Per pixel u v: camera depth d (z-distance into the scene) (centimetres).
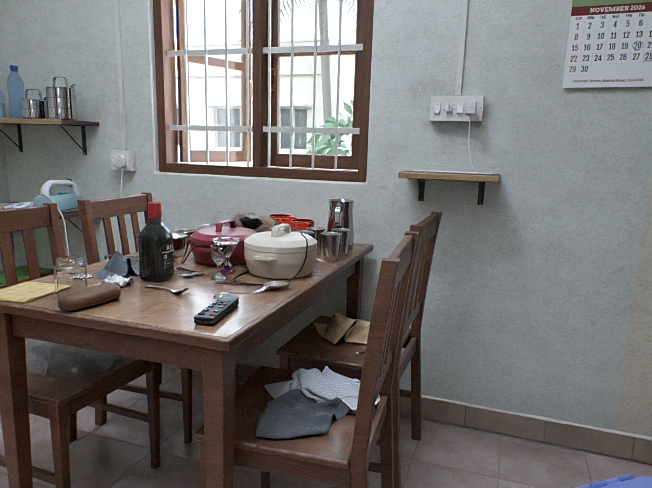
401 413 231.1
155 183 254.7
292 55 225.7
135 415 188.2
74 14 253.5
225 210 244.2
